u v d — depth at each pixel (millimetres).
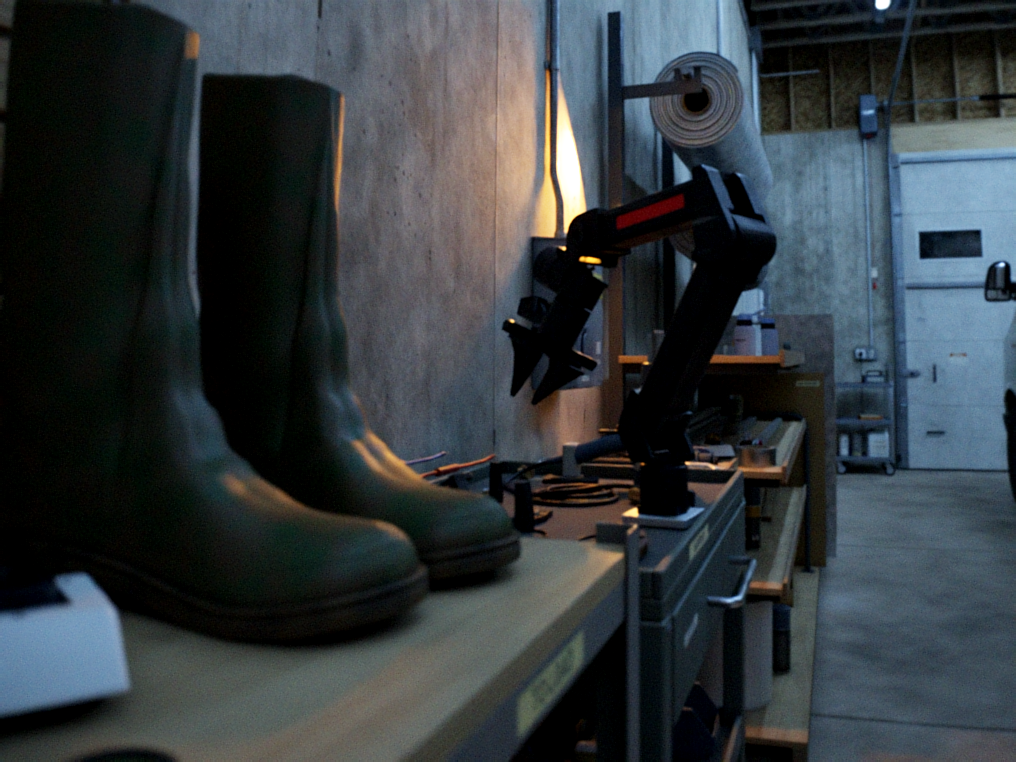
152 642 396
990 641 2952
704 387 3845
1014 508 5594
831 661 2810
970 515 5388
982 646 2903
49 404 455
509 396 1670
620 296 2329
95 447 457
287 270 603
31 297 463
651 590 701
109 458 456
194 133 839
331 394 599
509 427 1665
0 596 314
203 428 478
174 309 485
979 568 4012
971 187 7680
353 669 371
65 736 288
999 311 7522
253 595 405
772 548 2543
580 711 738
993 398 7480
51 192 464
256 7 936
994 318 7531
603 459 1470
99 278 463
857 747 2157
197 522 431
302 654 388
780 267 8244
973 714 2331
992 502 5852
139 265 476
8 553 454
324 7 1069
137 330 466
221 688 343
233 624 400
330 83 1082
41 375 460
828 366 4013
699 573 870
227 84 620
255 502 453
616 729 627
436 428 1357
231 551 418
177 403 468
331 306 620
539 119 1884
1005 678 2592
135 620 428
